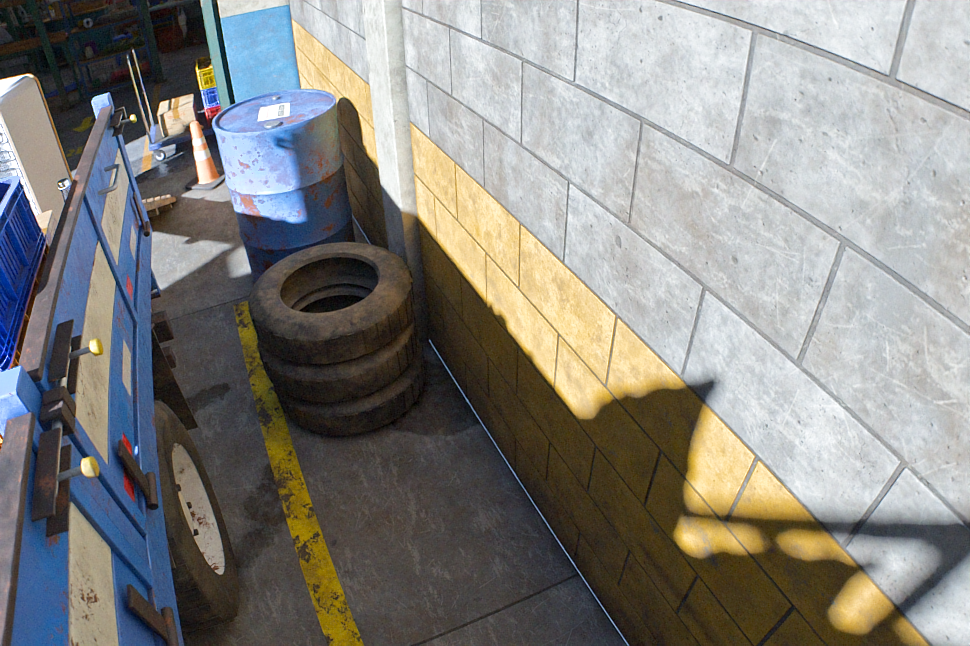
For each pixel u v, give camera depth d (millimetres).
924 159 510
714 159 807
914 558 641
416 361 2322
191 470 1723
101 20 5630
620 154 1000
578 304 1304
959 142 468
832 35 557
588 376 1362
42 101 2992
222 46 3754
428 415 2308
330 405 2132
